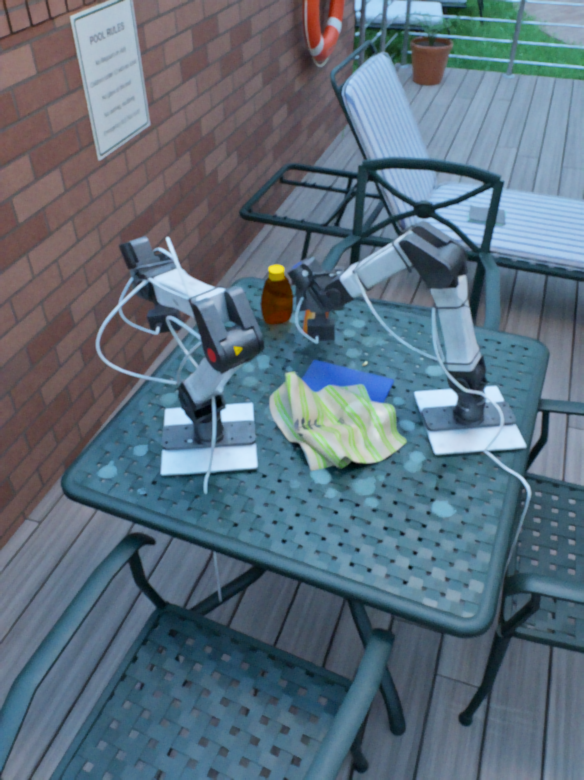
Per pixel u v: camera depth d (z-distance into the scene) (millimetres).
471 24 7241
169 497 1377
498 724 1740
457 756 1682
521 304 3184
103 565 1335
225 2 2799
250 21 3062
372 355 1728
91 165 2178
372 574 1239
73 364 2320
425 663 1864
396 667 1856
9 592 2038
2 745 1078
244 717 1343
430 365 1695
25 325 2038
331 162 4438
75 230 2171
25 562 2118
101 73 2119
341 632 1935
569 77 5850
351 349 1742
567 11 7754
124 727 1329
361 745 1703
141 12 2258
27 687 1136
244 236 3545
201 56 2705
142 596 2024
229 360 1167
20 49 1783
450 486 1397
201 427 1433
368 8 6109
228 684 1393
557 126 4908
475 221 2996
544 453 2459
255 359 1717
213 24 2743
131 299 2593
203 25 2668
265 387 1634
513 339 1776
